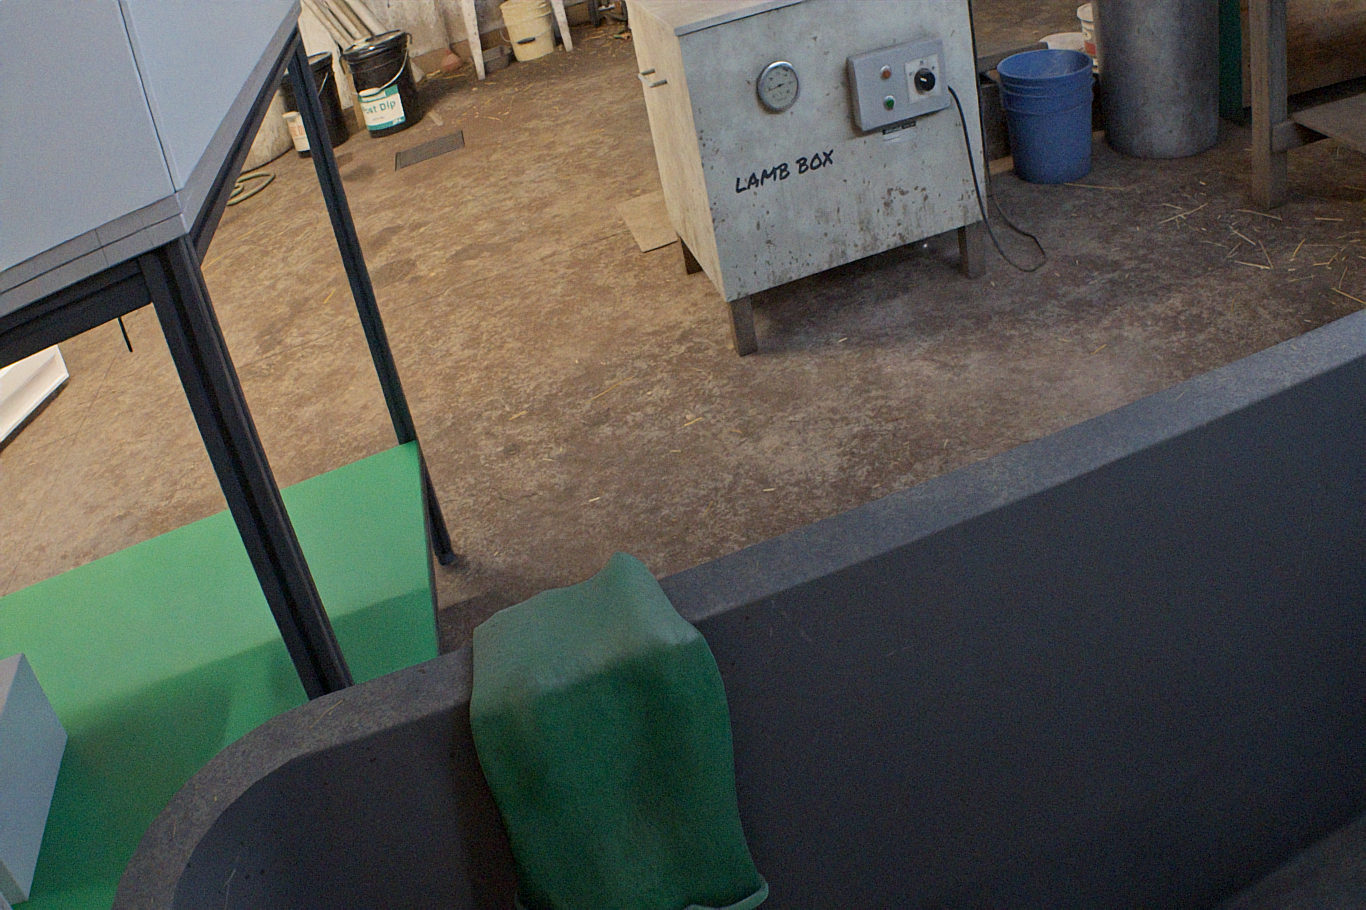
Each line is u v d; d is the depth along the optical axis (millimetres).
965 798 451
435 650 1410
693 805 399
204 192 729
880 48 2145
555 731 384
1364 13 2755
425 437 2416
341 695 406
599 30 5652
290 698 1393
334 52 5587
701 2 2191
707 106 2127
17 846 1186
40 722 1349
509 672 385
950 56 2189
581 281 2914
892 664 420
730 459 2061
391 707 394
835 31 2119
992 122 2919
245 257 3915
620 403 2331
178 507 2439
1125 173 2716
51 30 584
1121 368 1996
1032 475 416
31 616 1718
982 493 414
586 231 3211
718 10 2086
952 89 2191
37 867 1216
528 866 393
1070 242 2462
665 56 2234
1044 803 463
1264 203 2385
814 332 2386
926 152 2264
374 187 4205
